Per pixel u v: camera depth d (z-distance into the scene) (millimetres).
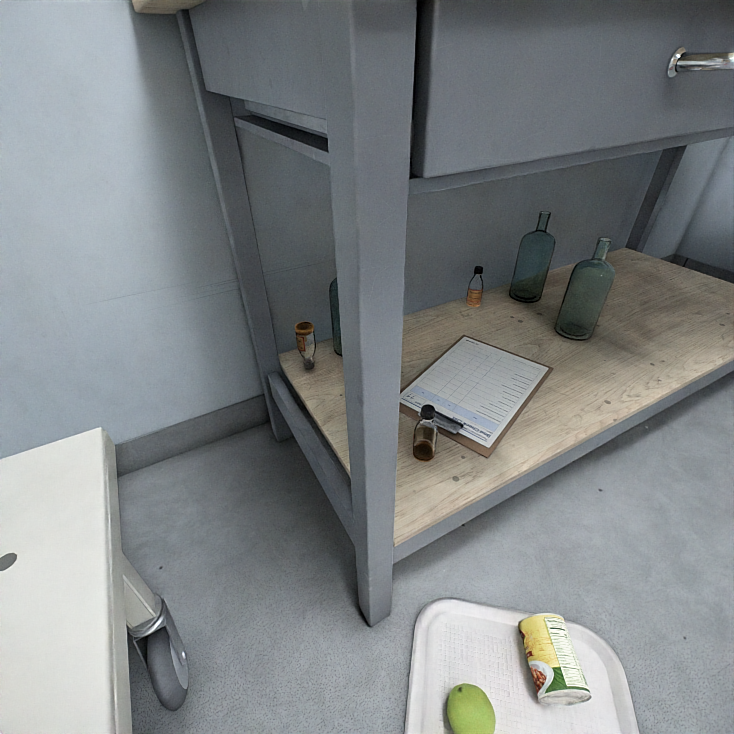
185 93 668
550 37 279
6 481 556
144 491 958
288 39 313
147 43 616
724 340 981
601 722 615
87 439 614
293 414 827
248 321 876
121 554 523
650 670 667
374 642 703
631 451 1027
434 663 676
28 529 498
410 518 619
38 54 569
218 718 628
